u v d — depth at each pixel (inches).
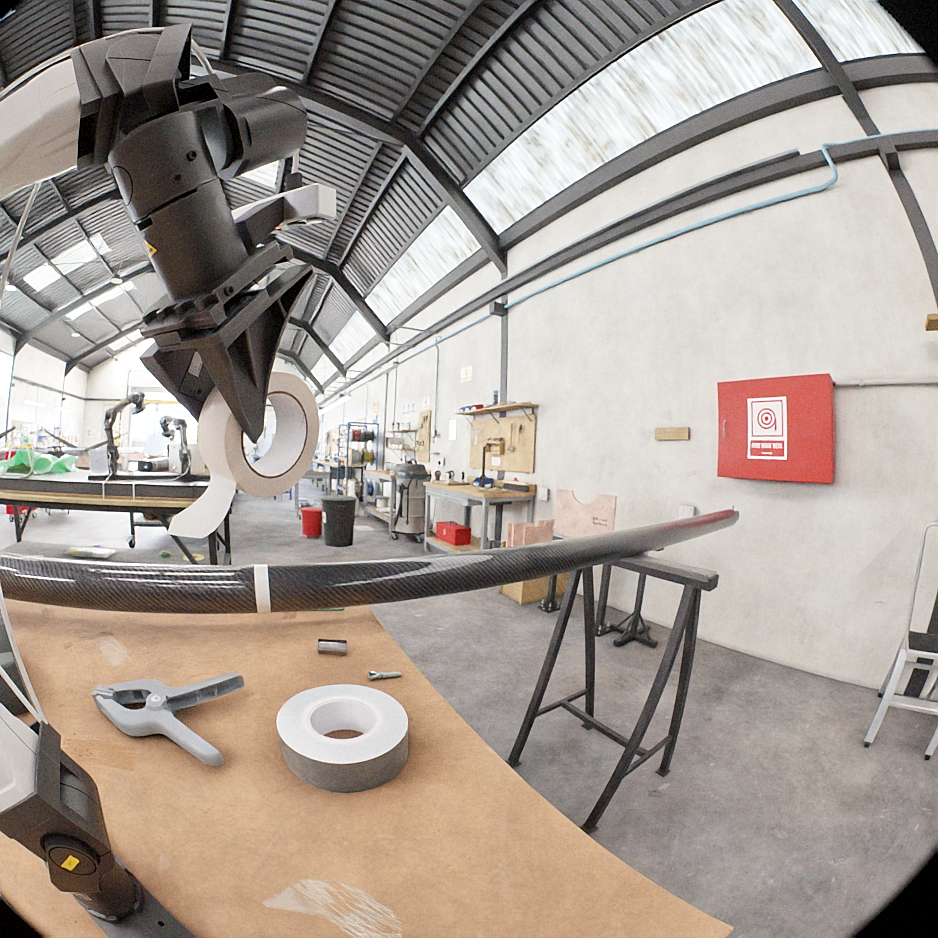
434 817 10.15
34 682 9.82
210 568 22.68
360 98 131.89
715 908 12.55
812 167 46.58
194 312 6.43
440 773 12.75
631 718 57.58
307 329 455.66
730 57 46.36
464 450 208.88
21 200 115.61
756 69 43.95
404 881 6.96
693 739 47.19
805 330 62.27
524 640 95.78
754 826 22.93
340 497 191.76
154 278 392.80
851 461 53.37
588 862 7.33
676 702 39.29
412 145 150.34
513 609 118.21
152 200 4.98
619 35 63.78
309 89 121.35
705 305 88.14
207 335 6.50
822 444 55.56
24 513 131.97
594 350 128.21
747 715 48.87
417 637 96.63
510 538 132.30
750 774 33.59
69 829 2.16
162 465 160.48
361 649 23.92
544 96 102.08
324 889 6.11
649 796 36.59
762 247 68.78
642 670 74.96
